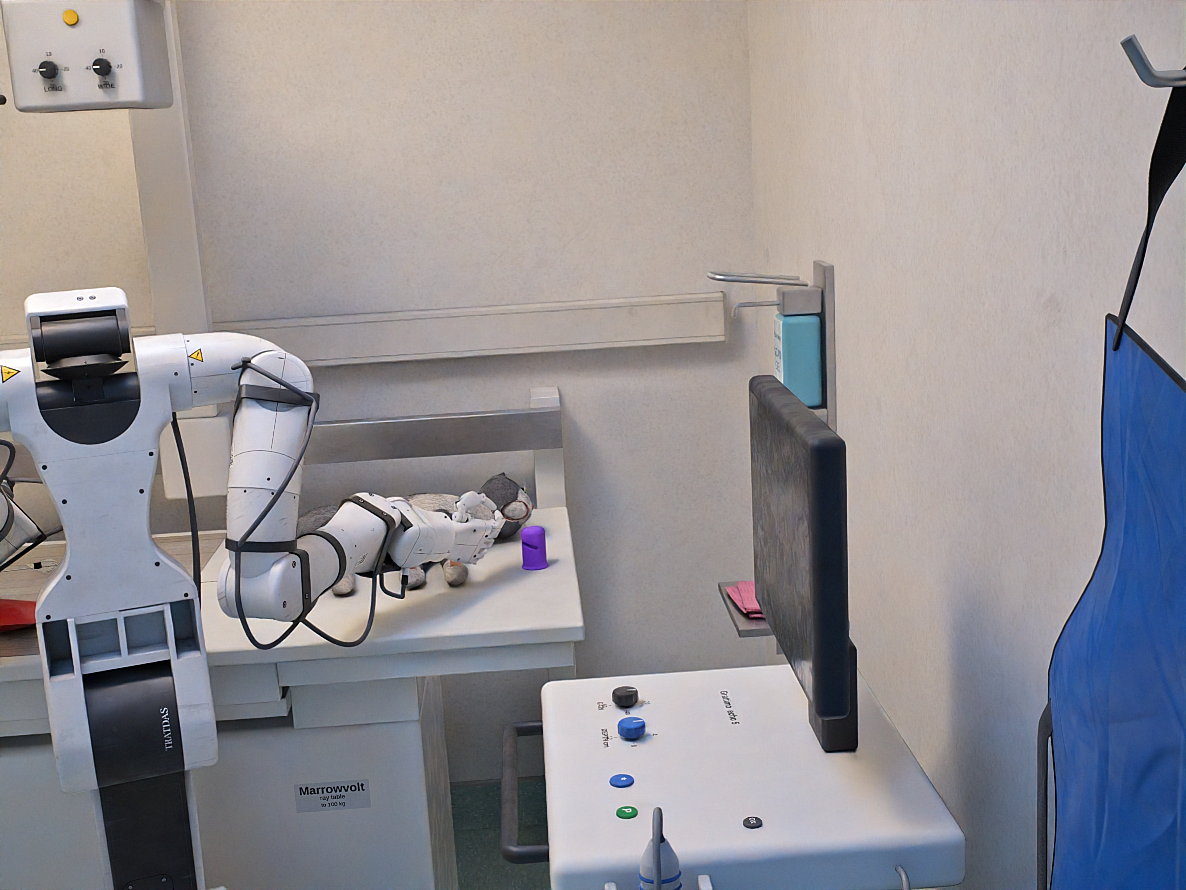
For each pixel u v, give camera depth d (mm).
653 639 3098
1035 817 1431
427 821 2280
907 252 1770
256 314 2893
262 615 1802
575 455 2997
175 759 1805
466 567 2333
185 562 2528
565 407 2973
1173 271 1050
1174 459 916
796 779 1448
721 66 2839
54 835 2240
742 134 2870
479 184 2862
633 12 2806
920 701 1847
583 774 1485
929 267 1678
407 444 2807
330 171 2839
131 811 1854
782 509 1450
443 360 2936
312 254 2873
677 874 1261
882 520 1987
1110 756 1043
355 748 2238
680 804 1408
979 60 1452
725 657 3117
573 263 2908
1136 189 1104
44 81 2124
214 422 2715
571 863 1311
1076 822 1108
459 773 3140
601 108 2843
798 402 1455
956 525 1637
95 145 2801
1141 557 978
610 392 2971
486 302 2915
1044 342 1321
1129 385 981
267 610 1789
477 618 2156
